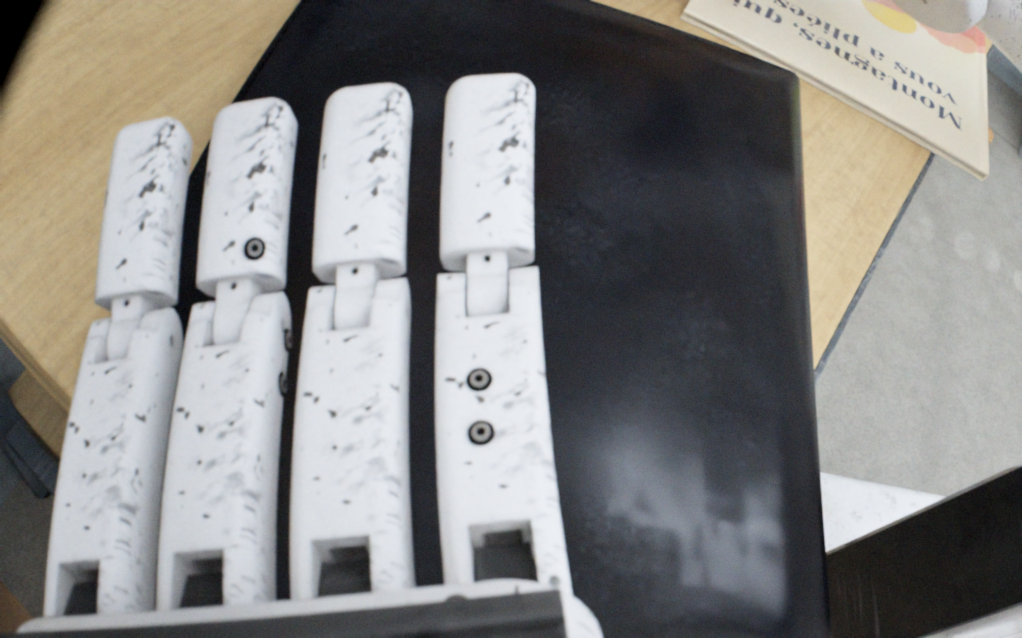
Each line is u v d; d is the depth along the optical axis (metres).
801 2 0.505
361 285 0.100
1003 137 2.504
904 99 0.512
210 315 0.089
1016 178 2.420
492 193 0.106
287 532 0.193
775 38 0.467
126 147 0.080
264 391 0.088
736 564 0.274
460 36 0.304
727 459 0.291
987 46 0.648
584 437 0.263
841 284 0.410
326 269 0.098
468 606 0.070
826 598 0.294
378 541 0.083
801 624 0.279
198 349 0.084
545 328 0.271
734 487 0.288
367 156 0.098
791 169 0.384
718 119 0.370
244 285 0.092
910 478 1.632
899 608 0.637
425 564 0.215
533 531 0.091
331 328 0.096
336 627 0.064
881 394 1.690
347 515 0.083
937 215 2.092
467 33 0.307
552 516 0.093
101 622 0.057
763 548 0.283
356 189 0.097
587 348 0.278
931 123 0.516
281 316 0.096
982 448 1.785
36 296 0.178
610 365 0.280
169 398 0.088
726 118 0.373
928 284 1.938
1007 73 2.693
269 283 0.097
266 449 0.087
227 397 0.083
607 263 0.298
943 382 1.811
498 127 0.106
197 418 0.080
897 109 0.501
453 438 0.093
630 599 0.248
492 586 0.077
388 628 0.066
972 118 0.550
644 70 0.357
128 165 0.081
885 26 0.550
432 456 0.229
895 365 1.751
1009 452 1.829
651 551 0.259
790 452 0.309
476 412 0.095
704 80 0.378
